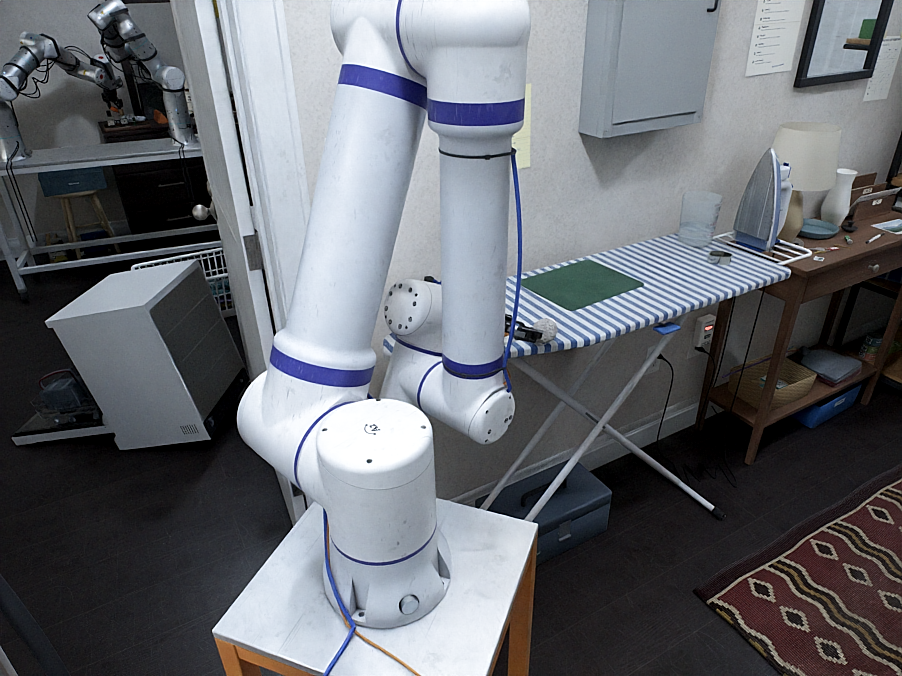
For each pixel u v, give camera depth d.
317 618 0.919
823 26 1.959
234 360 2.669
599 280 1.660
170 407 2.357
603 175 1.778
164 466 2.406
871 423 2.559
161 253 3.834
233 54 1.230
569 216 1.779
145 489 2.297
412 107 0.853
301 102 1.285
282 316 1.496
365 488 0.798
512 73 0.766
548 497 1.754
